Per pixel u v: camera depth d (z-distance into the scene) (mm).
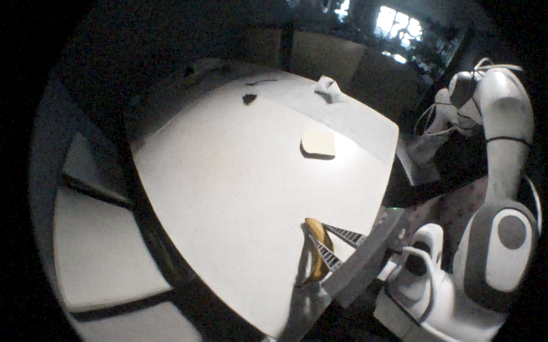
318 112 502
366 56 952
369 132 470
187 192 338
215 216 315
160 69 859
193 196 334
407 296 75
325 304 232
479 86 85
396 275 107
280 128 453
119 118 814
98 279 109
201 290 652
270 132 443
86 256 111
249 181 362
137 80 727
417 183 513
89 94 378
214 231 298
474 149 755
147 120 497
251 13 1339
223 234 297
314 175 376
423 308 56
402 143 627
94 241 167
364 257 115
